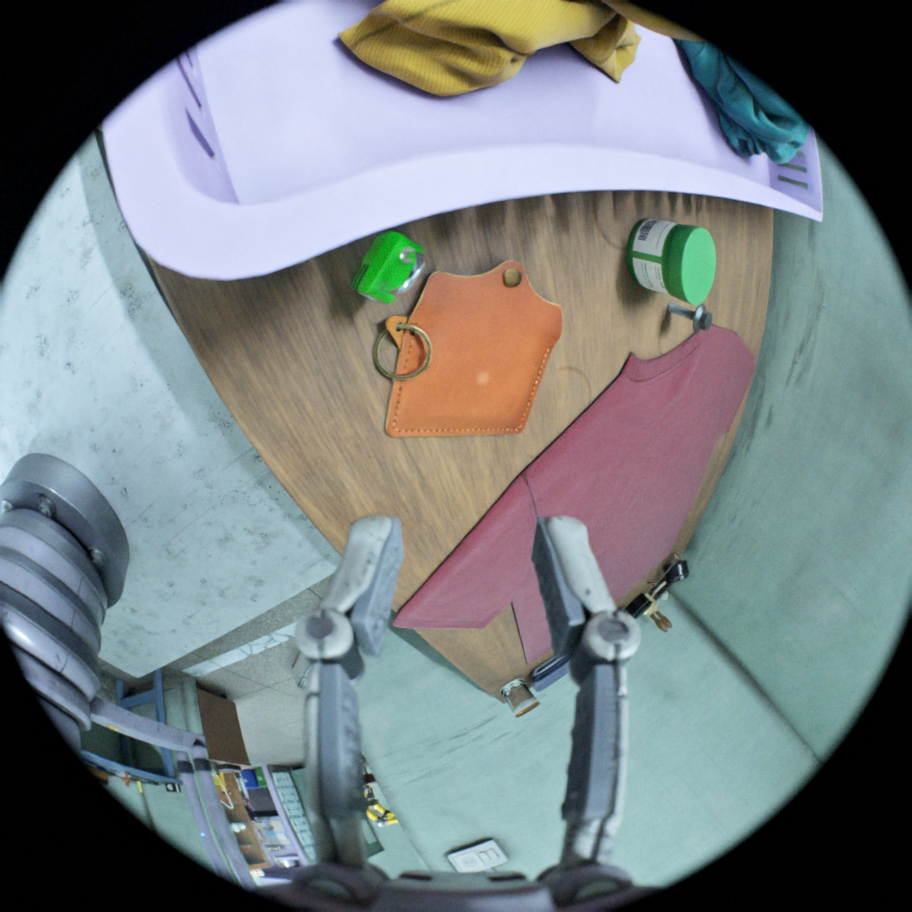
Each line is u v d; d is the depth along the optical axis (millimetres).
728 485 721
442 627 370
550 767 803
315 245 51
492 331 193
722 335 344
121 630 289
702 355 338
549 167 60
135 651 318
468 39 64
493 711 1020
